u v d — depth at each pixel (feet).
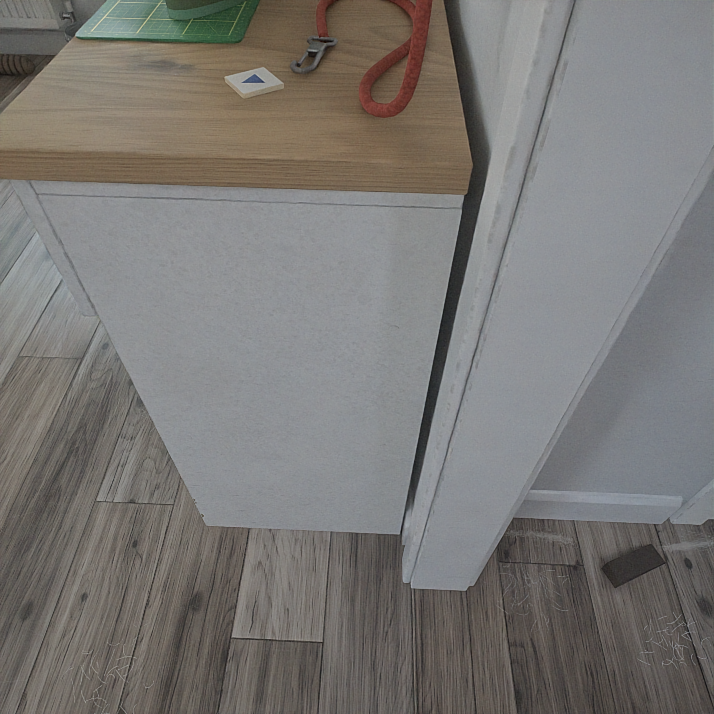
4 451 3.802
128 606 3.161
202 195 1.560
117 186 1.549
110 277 1.825
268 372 2.196
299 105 1.608
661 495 3.310
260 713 2.834
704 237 1.836
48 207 1.615
